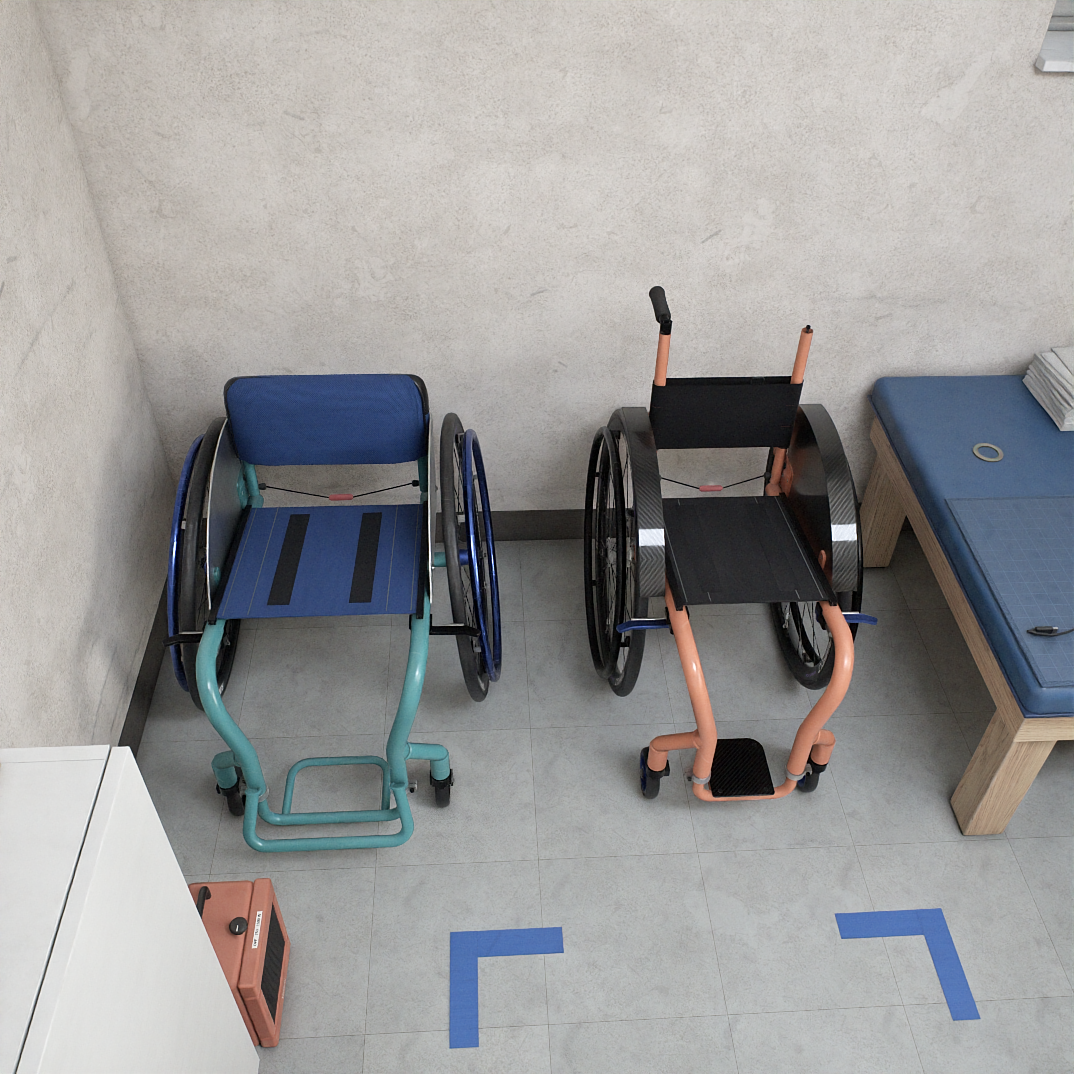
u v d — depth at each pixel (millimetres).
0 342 1572
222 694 2180
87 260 1931
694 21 1815
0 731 1540
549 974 1818
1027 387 2287
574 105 1900
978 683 2321
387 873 1950
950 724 2236
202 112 1867
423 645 1738
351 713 2218
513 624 2416
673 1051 1728
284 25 1777
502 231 2058
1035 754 1851
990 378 2317
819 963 1844
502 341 2229
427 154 1944
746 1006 1785
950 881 1966
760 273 2157
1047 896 1949
